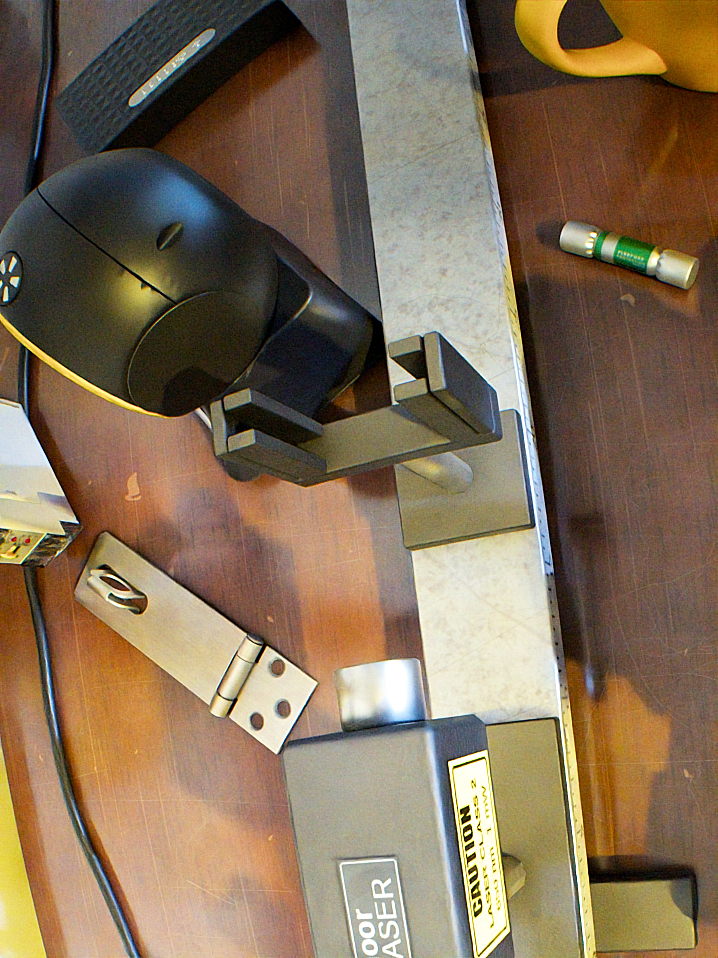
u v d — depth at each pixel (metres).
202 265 0.195
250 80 0.265
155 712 0.370
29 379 0.339
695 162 0.237
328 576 0.328
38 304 0.185
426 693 0.330
